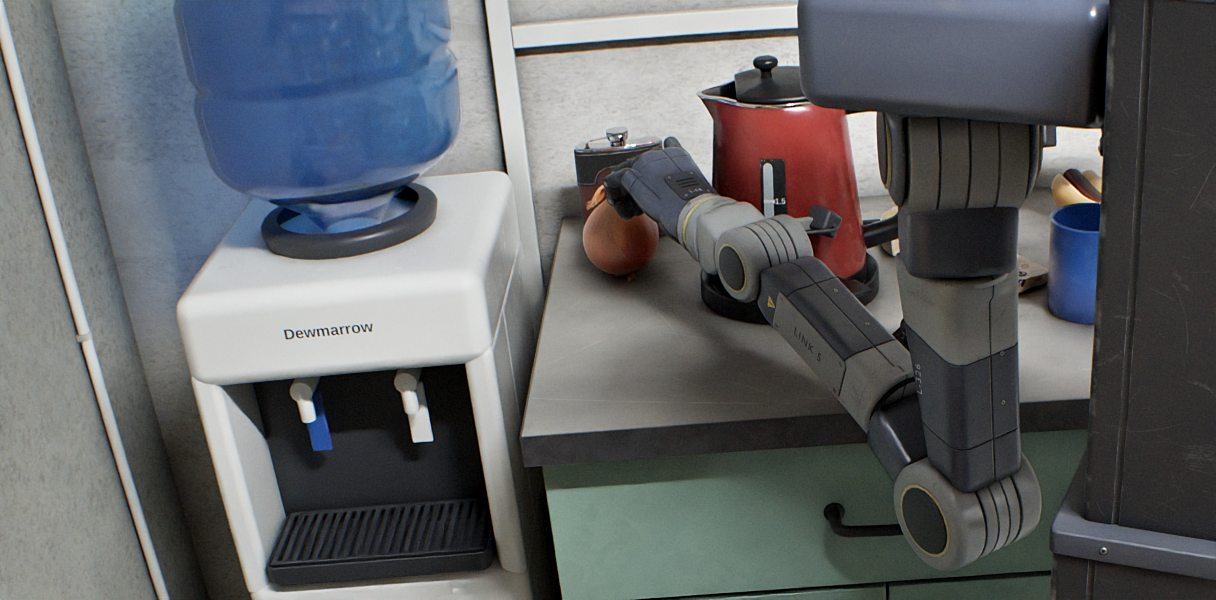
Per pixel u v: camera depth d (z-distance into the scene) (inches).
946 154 39.73
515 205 67.54
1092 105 33.45
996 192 40.65
